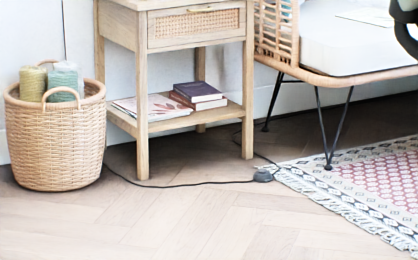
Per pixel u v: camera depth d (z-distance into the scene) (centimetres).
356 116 495.2
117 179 419.8
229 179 419.9
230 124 484.2
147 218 383.6
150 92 463.5
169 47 413.0
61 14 436.2
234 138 463.9
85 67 446.1
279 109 496.7
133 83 458.6
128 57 455.0
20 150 404.3
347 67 406.9
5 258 351.8
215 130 476.3
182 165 434.6
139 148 415.9
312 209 391.3
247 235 369.7
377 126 481.5
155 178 420.9
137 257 353.1
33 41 432.5
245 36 429.0
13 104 401.1
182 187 411.9
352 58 407.2
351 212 387.1
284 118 492.4
